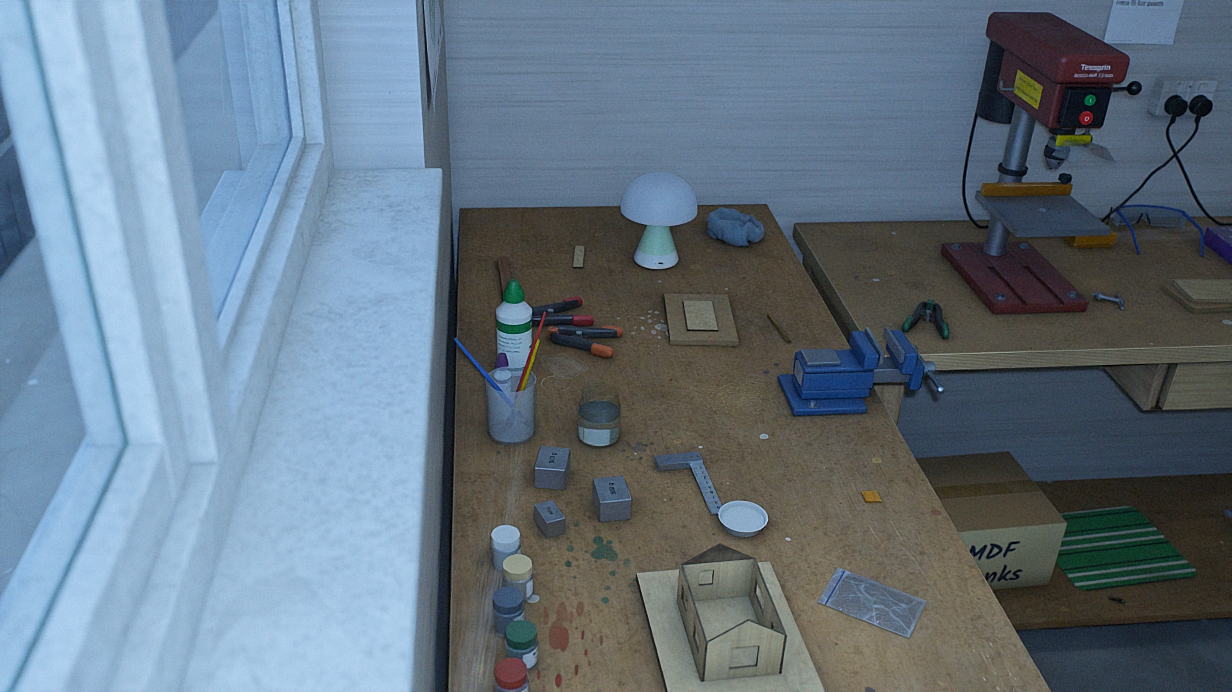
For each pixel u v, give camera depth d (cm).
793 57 216.8
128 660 54.3
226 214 100.7
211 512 66.1
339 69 119.0
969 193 235.9
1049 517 232.8
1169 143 229.4
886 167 230.7
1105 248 226.5
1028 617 230.9
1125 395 267.8
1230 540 254.8
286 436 79.3
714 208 225.3
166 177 58.9
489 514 138.5
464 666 116.6
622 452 150.9
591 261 202.1
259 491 73.7
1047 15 202.4
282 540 69.6
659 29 211.1
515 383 165.2
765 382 167.7
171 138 59.8
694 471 146.7
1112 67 180.7
